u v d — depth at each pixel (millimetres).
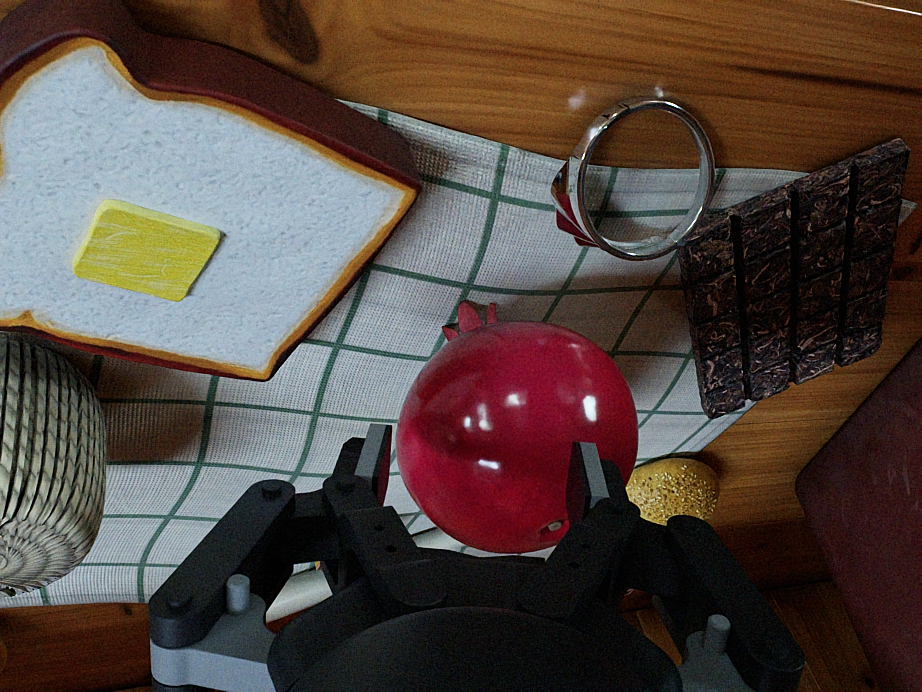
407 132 284
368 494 223
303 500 227
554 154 311
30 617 462
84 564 435
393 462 440
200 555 192
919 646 487
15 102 215
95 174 237
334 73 262
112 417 355
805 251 381
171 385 349
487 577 195
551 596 177
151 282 268
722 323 405
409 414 307
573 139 308
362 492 224
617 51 284
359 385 383
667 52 290
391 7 251
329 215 270
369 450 249
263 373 319
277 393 372
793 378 469
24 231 245
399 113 280
